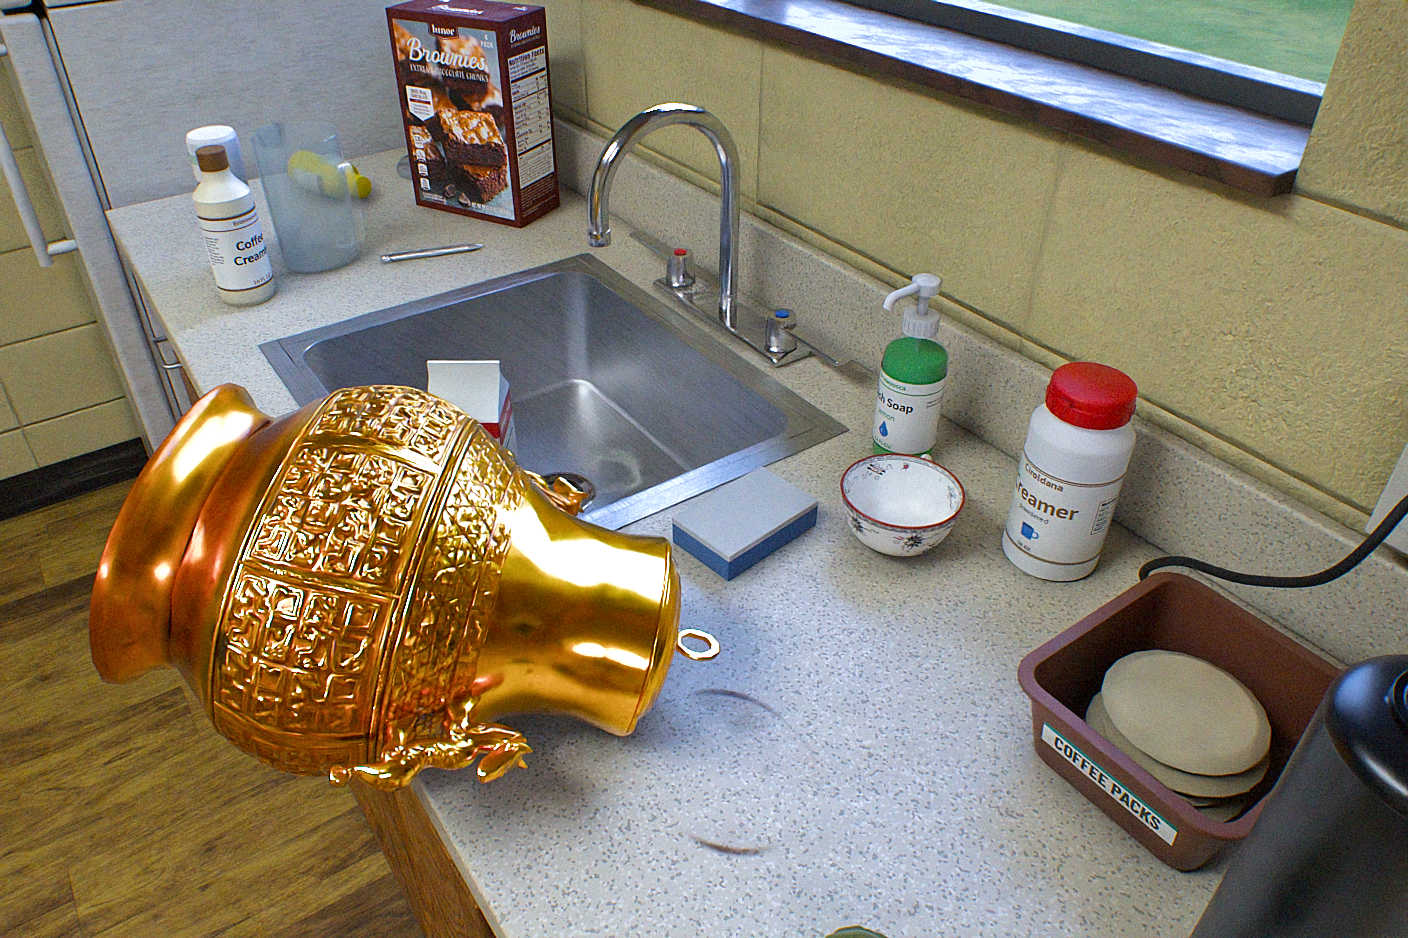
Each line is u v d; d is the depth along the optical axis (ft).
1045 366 3.044
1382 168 2.094
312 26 5.175
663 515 2.974
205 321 3.978
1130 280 2.700
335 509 1.900
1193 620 2.373
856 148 3.404
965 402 3.288
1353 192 2.159
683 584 2.732
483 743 1.960
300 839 5.448
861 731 2.325
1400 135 2.044
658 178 4.390
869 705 2.388
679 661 2.504
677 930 1.933
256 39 5.052
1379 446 2.293
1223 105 2.637
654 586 2.173
